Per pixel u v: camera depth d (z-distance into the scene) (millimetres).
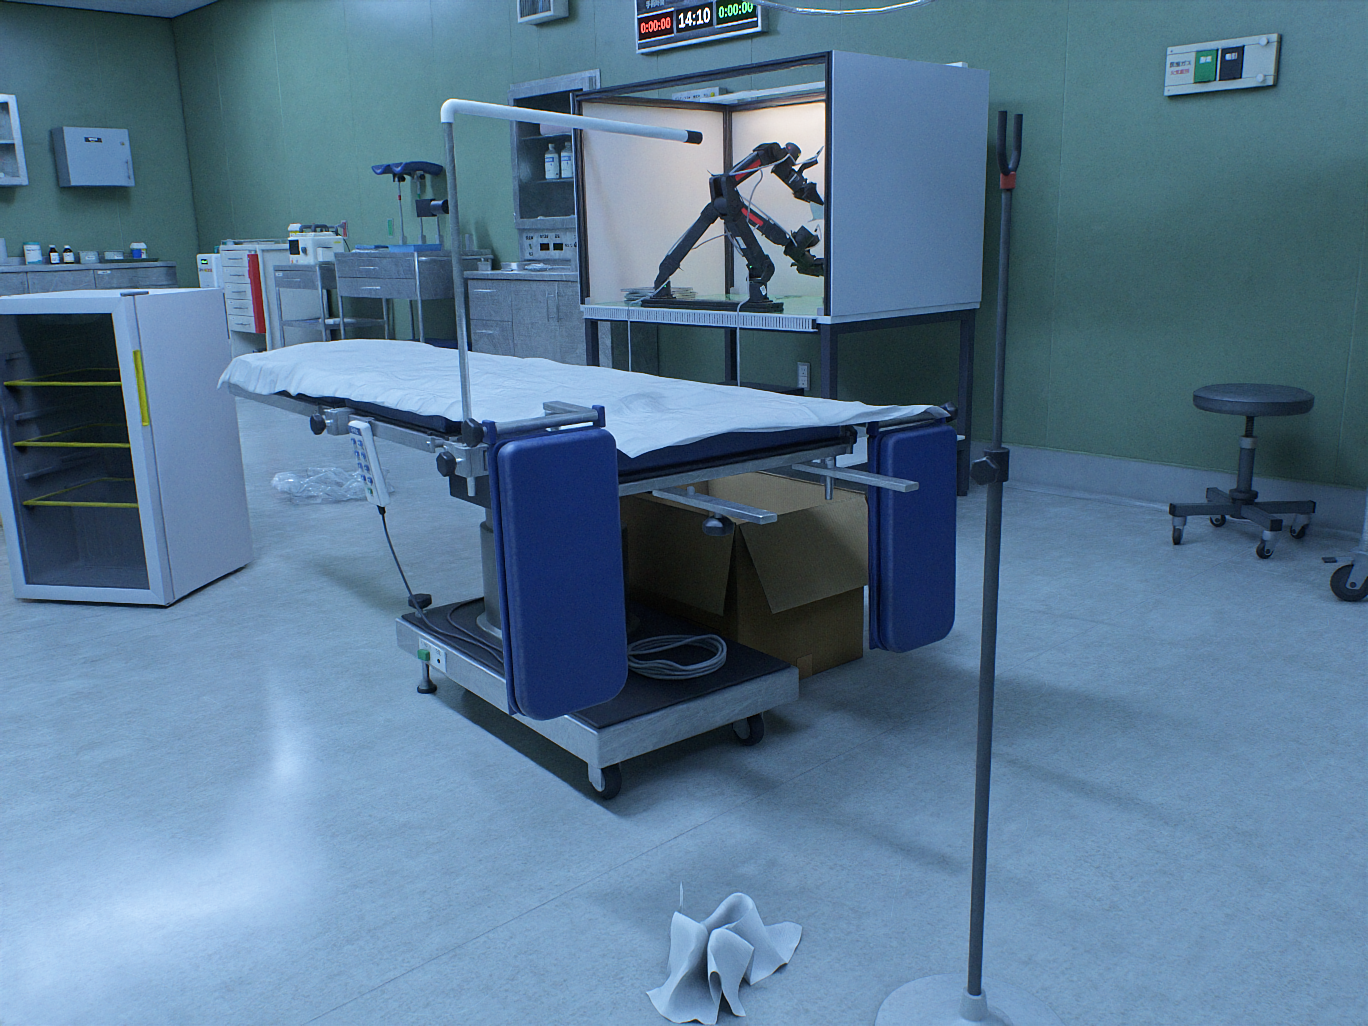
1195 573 3347
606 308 4408
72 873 1889
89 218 9042
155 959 1657
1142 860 1853
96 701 2598
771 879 1824
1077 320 4200
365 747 2331
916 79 3755
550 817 2034
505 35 6257
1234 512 3631
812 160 3891
